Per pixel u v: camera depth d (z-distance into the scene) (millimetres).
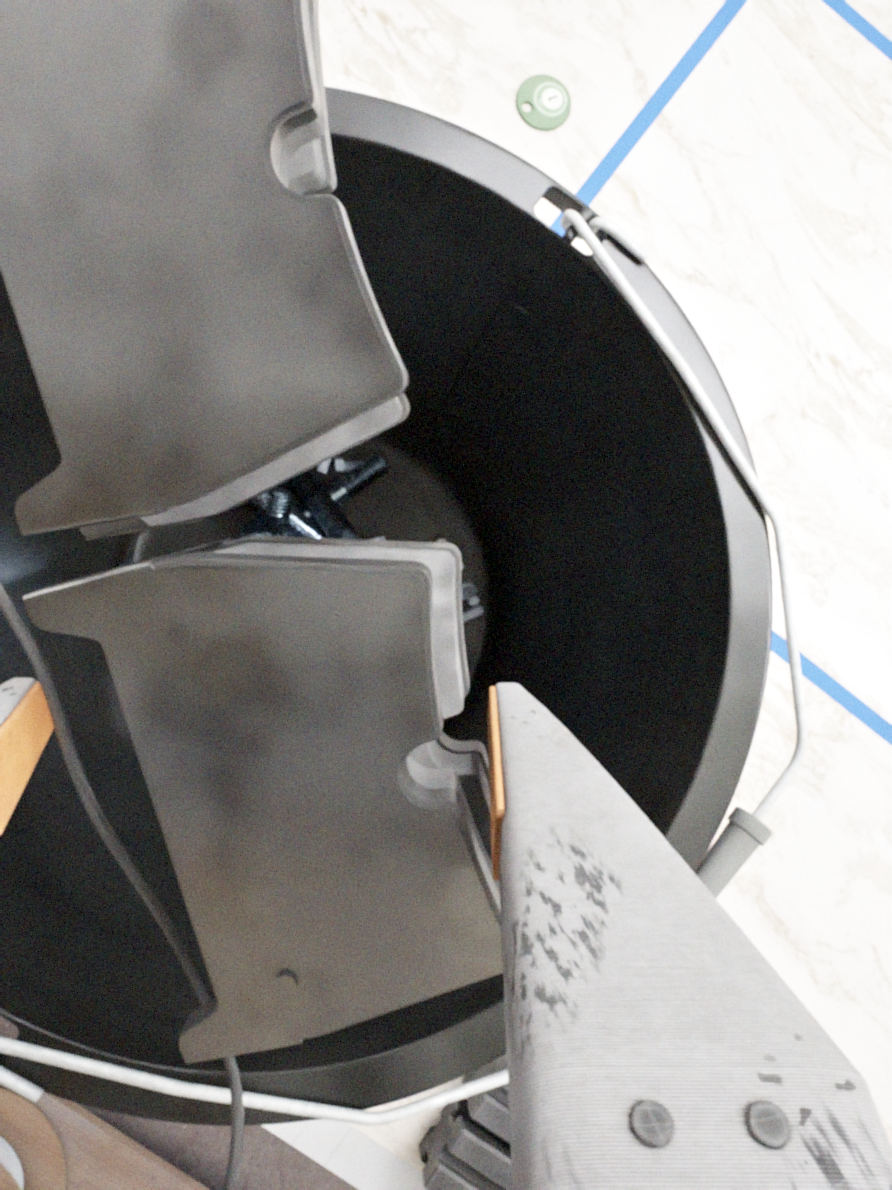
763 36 584
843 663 577
